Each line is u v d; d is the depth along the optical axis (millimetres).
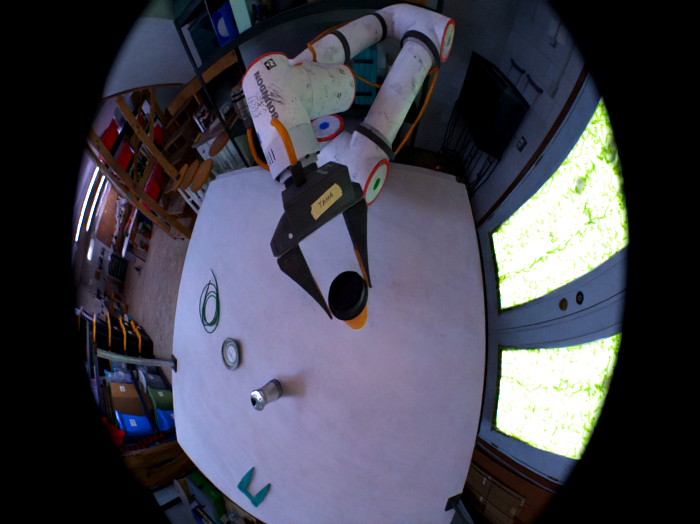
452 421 326
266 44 905
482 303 427
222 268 520
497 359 922
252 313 465
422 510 216
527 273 705
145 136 527
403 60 264
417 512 216
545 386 323
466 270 466
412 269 482
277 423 358
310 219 139
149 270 1628
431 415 345
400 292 464
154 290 1480
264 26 466
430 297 452
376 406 372
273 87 140
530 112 481
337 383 398
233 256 531
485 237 1320
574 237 258
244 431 339
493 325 1074
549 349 379
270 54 125
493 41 501
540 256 580
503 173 972
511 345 785
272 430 349
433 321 431
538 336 516
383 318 446
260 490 250
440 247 497
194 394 358
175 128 1291
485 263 1307
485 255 1314
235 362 406
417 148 1856
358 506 254
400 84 285
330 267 499
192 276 518
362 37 246
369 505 253
